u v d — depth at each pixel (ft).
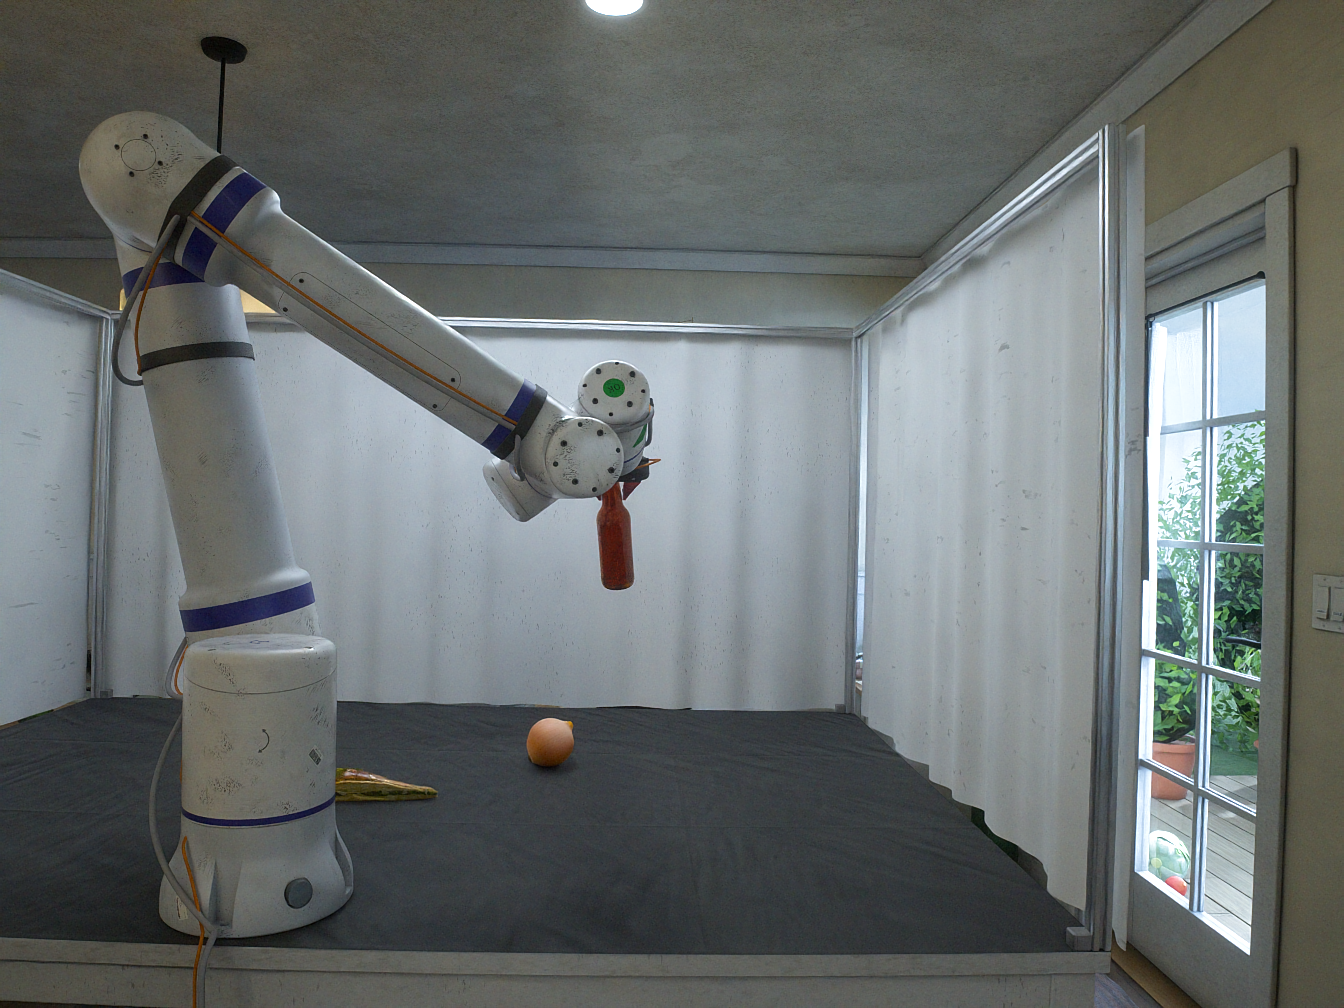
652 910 3.276
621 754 5.369
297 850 3.104
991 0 7.367
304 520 6.580
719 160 11.041
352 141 10.640
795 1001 2.993
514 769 5.007
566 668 6.621
